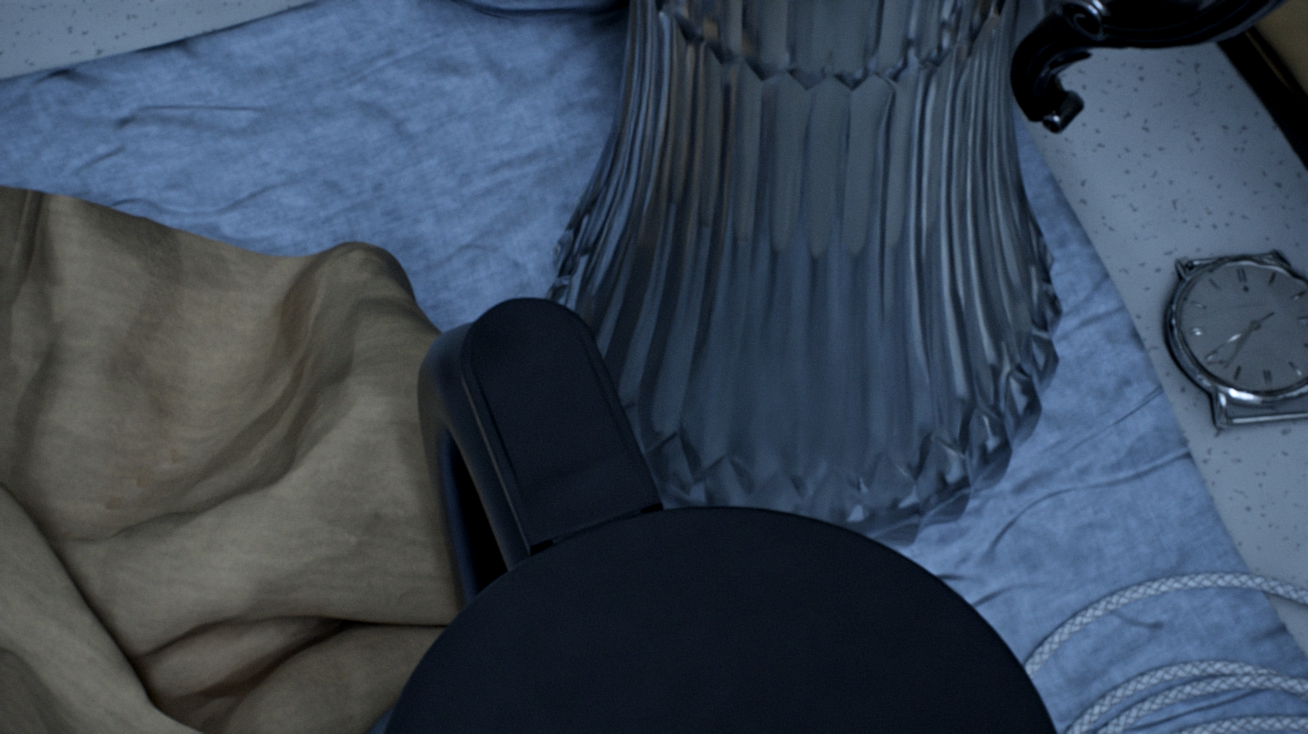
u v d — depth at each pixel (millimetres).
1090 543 670
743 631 388
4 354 690
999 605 663
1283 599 664
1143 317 700
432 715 383
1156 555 668
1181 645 658
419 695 385
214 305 694
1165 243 709
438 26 741
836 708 382
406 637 636
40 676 586
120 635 627
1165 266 706
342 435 616
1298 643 659
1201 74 733
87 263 673
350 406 619
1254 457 682
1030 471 679
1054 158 721
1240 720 645
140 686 589
